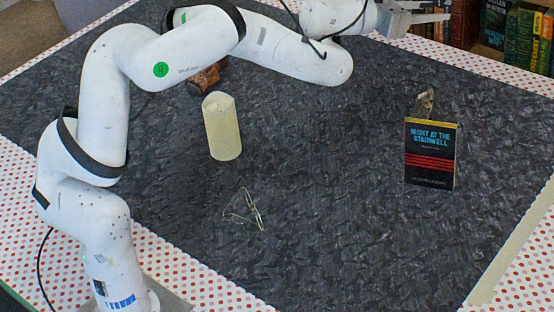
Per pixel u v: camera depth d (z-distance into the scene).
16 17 4.355
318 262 1.514
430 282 1.440
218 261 1.545
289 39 1.324
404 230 1.558
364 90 1.971
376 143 1.793
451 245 1.510
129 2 2.513
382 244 1.534
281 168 1.759
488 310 1.371
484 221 1.552
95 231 1.251
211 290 1.486
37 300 1.509
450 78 1.971
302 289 1.462
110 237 1.266
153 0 2.504
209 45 1.208
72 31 4.024
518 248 1.482
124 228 1.290
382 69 2.039
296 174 1.736
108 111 1.225
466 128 1.800
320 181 1.708
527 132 1.763
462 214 1.575
